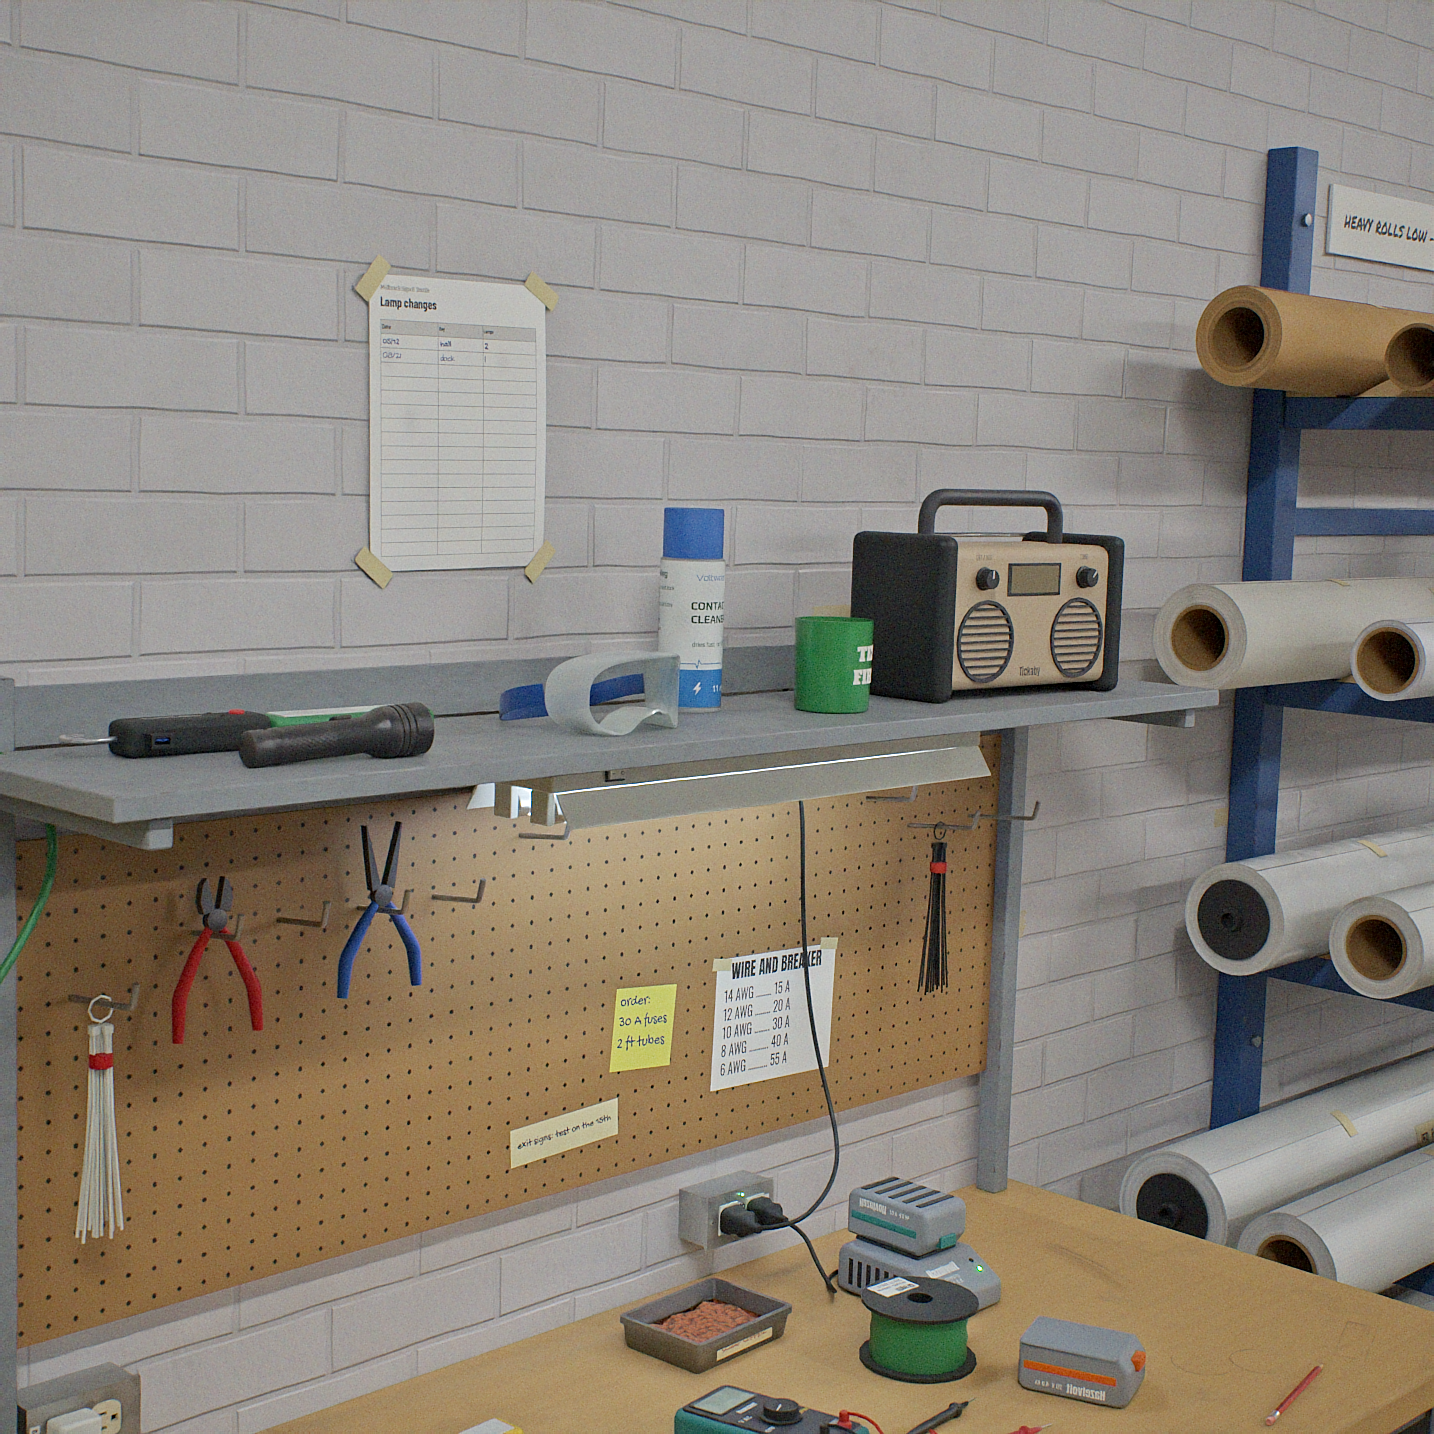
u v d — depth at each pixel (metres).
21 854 1.827
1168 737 3.103
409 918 2.128
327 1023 2.070
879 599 2.406
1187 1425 2.168
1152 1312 2.455
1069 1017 2.998
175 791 1.609
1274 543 3.157
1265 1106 3.407
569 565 2.261
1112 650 2.540
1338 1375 2.301
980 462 2.732
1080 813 2.967
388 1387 2.196
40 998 1.854
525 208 2.171
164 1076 1.949
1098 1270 2.578
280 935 2.022
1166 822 3.122
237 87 1.926
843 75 2.480
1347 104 3.270
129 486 1.891
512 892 2.219
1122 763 3.027
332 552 2.048
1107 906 3.037
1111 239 2.881
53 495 1.841
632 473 2.311
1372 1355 2.357
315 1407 2.139
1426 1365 2.335
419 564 2.119
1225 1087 3.266
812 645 2.233
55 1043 1.868
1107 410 2.914
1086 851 2.986
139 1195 1.943
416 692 2.098
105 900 1.888
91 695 1.852
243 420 1.965
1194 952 3.212
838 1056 2.615
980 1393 2.226
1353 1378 2.295
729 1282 2.409
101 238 1.848
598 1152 2.345
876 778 2.279
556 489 2.238
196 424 1.931
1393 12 3.337
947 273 2.648
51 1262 1.888
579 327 2.237
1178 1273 2.577
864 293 2.544
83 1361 1.949
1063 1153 3.022
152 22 1.862
